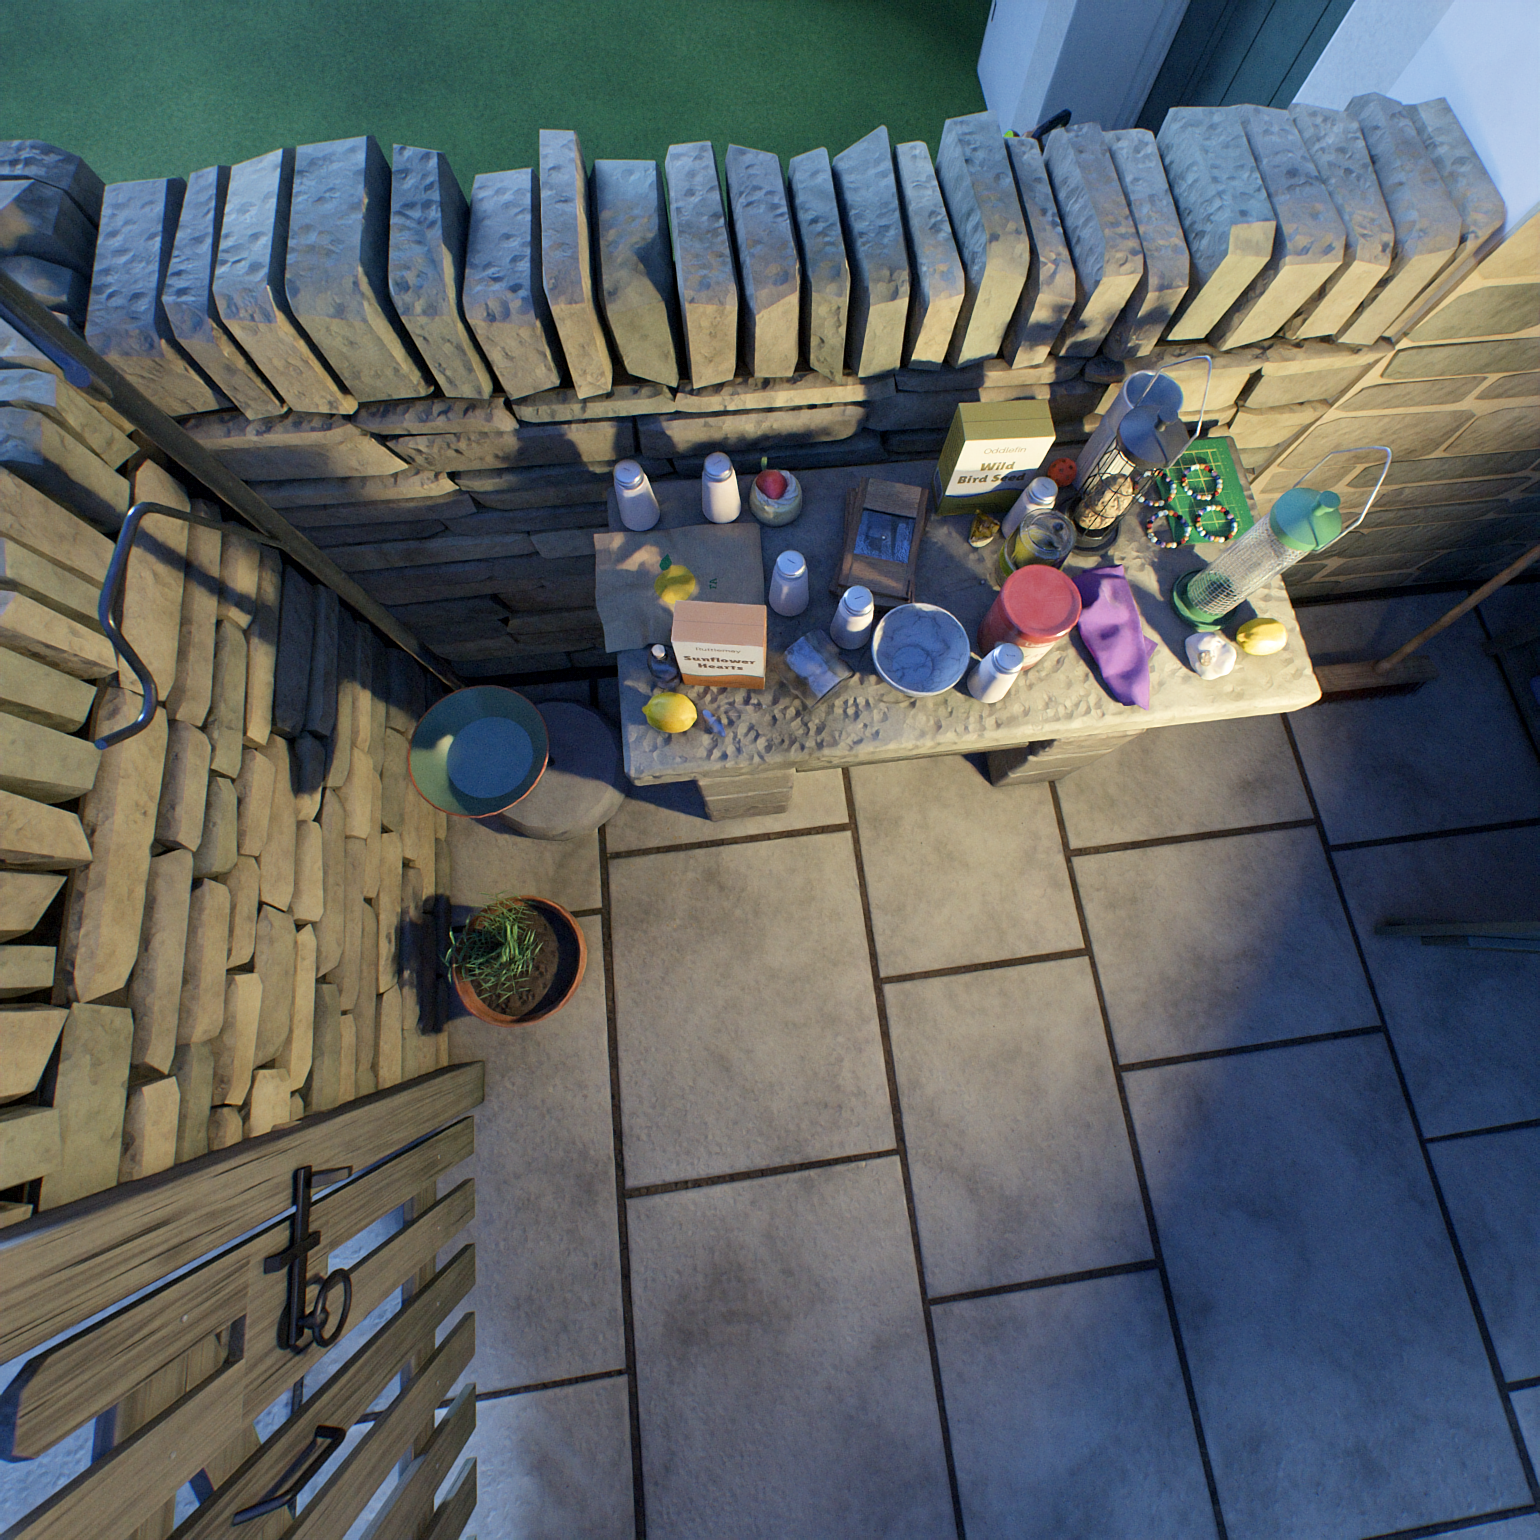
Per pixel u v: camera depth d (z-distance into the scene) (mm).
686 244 864
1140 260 889
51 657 778
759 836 1744
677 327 989
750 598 1042
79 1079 744
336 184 835
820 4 2490
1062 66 1940
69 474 799
